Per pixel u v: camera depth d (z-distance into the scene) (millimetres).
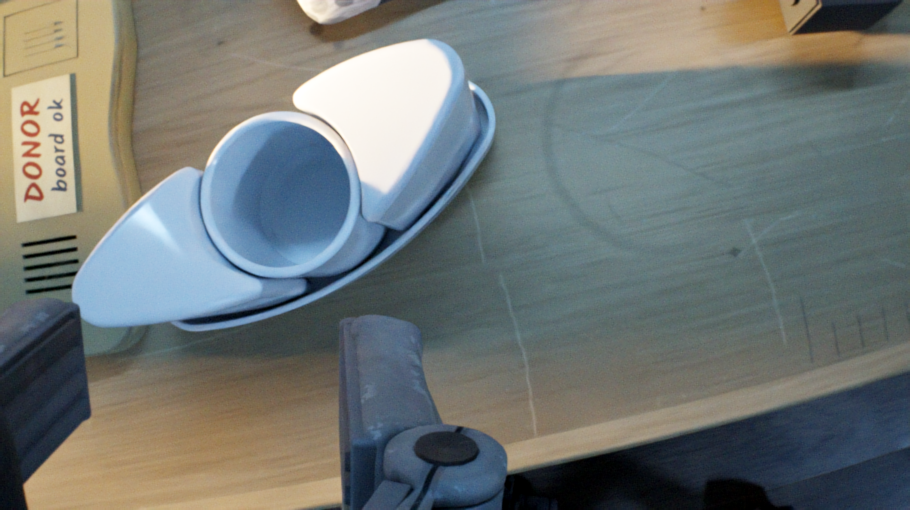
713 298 281
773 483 1142
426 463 101
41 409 132
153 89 303
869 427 1127
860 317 275
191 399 300
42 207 289
